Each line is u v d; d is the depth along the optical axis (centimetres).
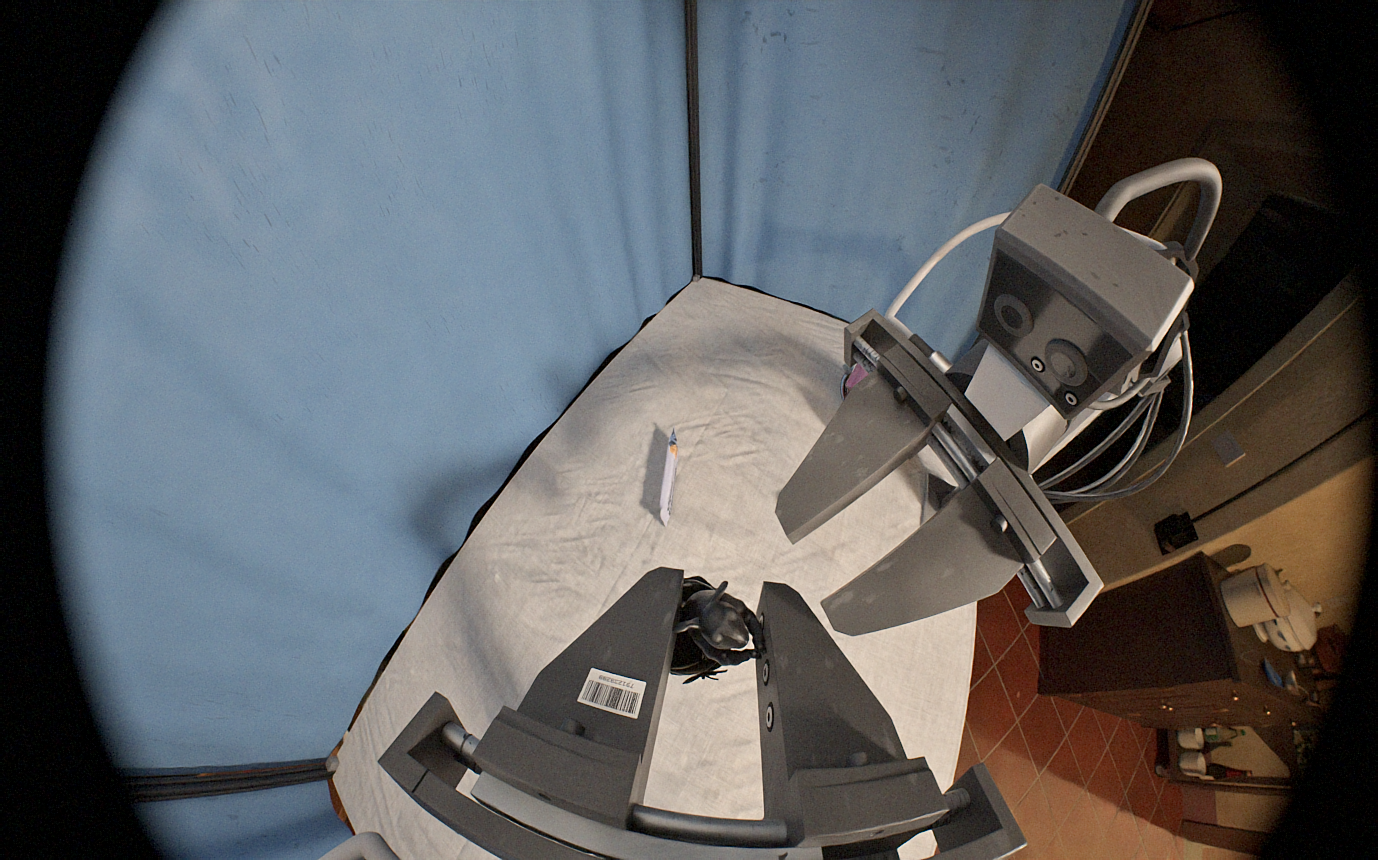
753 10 36.3
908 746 26.5
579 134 38.5
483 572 41.5
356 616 24.8
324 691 18.1
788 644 8.2
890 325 12.2
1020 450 7.4
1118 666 42.4
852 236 65.1
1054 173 28.5
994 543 7.2
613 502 50.2
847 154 52.0
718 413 61.5
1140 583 45.8
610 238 56.3
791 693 6.5
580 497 50.7
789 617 9.4
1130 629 43.5
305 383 16.4
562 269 49.2
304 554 17.5
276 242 10.0
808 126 51.3
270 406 12.8
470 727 27.0
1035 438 7.0
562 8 22.8
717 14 39.3
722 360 71.0
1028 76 21.2
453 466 40.5
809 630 8.8
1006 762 61.1
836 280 76.0
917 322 69.4
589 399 64.3
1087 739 51.3
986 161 35.9
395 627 31.6
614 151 46.5
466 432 41.1
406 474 32.2
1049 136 24.9
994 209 41.0
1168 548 33.9
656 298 80.6
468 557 42.7
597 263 57.0
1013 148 31.2
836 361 71.2
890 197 53.4
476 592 39.3
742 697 33.1
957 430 9.5
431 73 15.8
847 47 35.6
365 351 22.8
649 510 49.5
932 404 9.5
